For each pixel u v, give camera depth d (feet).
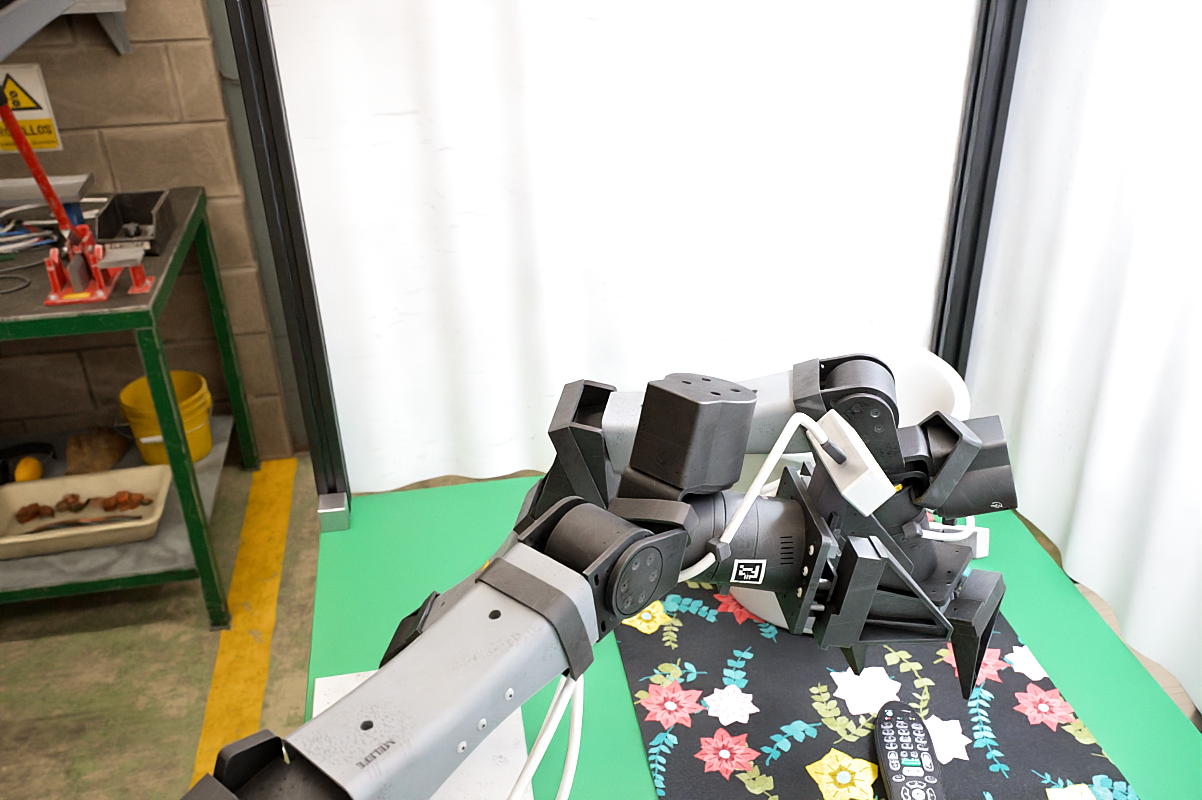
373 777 1.730
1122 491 4.201
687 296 4.992
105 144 9.279
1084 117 4.152
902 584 2.347
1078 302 4.341
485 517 4.969
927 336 5.292
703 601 4.424
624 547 2.077
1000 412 5.062
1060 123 4.328
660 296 4.955
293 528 9.999
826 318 5.162
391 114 4.379
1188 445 3.752
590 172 4.608
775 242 4.902
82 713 8.119
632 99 4.470
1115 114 4.000
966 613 2.925
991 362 5.104
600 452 2.930
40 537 8.616
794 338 4.467
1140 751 3.743
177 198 9.275
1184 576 3.901
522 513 3.162
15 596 8.486
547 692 4.031
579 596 2.004
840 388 2.762
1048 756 3.715
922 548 2.975
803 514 2.372
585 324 4.963
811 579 2.275
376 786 1.730
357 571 4.660
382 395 4.938
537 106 4.412
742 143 4.661
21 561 8.724
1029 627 4.272
